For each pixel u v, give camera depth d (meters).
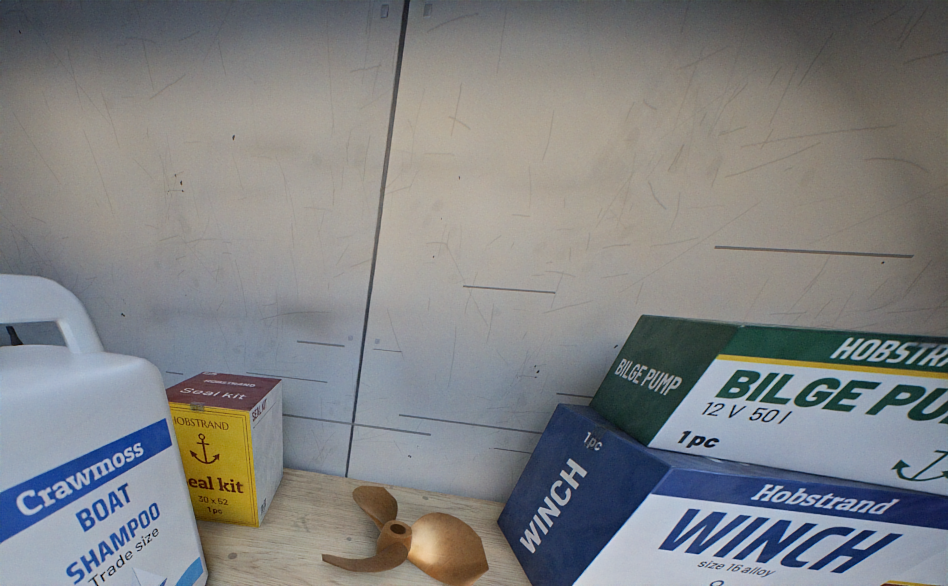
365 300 0.448
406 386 0.502
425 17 0.304
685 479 0.241
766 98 0.290
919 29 0.258
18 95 0.400
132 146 0.405
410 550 0.404
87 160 0.424
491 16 0.296
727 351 0.224
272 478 0.492
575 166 0.337
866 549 0.254
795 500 0.239
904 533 0.242
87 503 0.184
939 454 0.216
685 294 0.375
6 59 0.384
